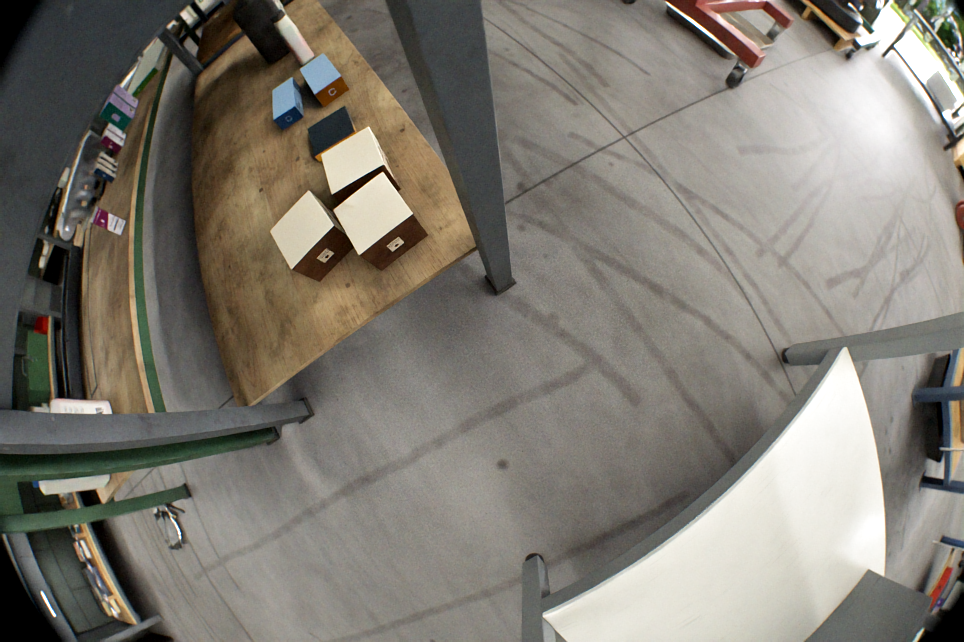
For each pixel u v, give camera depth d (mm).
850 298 623
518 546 603
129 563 593
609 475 620
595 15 883
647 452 622
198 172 645
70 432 128
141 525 644
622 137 766
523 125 793
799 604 289
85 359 396
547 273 713
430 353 700
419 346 705
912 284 584
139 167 513
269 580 603
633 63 821
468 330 703
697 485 592
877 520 290
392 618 574
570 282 705
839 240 659
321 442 679
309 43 703
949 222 571
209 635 528
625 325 678
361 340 718
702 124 762
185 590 581
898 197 653
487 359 688
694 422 623
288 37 567
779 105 765
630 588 368
